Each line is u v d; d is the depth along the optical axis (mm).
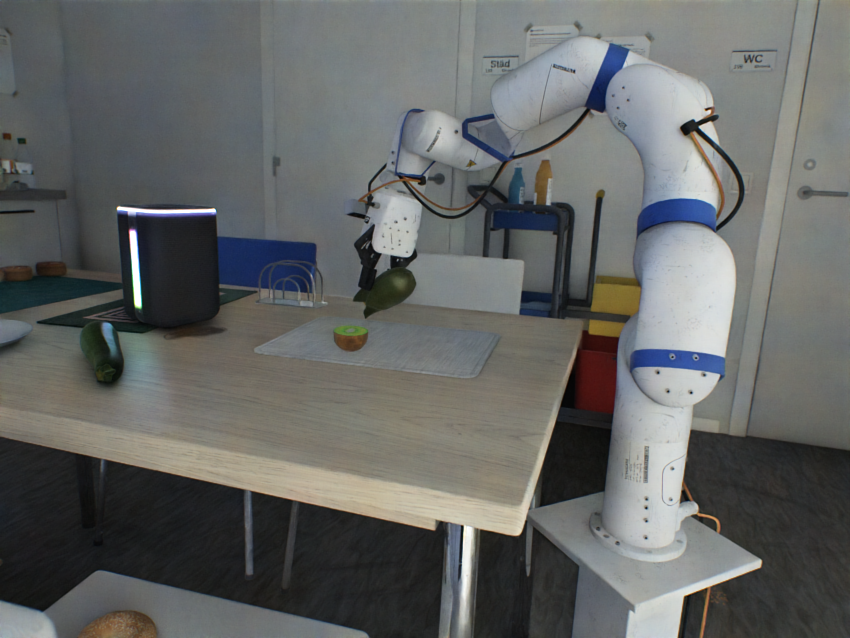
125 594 818
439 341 1066
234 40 2941
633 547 780
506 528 545
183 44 3031
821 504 2045
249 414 721
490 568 1641
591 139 2534
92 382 807
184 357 929
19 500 1885
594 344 2618
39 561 1600
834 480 2219
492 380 877
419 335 1102
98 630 719
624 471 776
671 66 2389
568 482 2130
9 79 2996
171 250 1034
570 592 1557
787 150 2316
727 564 769
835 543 1820
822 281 2369
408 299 1721
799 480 2209
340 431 683
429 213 2803
